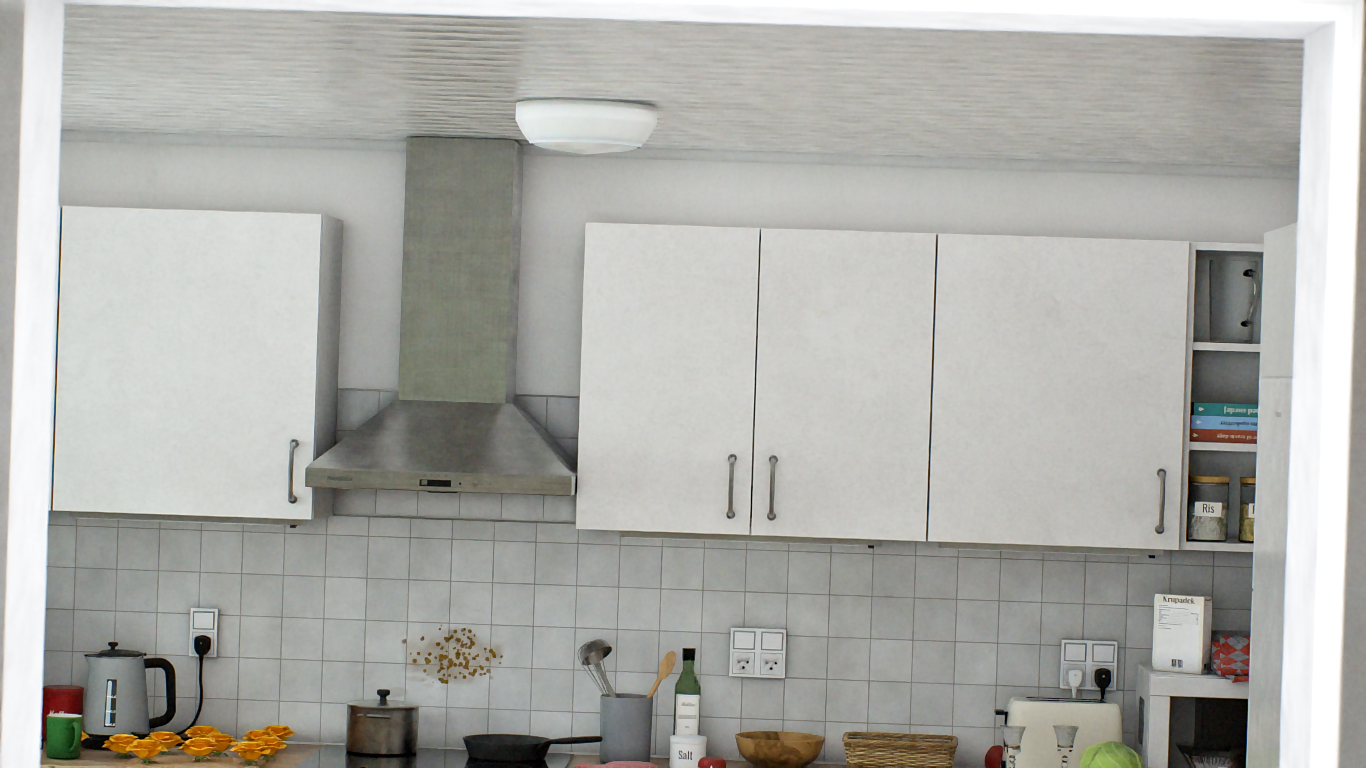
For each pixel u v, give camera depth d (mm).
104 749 8137
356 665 8381
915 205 8330
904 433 7980
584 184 8363
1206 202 8301
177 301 8049
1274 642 6431
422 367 8124
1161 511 7912
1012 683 8315
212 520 8107
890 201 8333
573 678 8360
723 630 8344
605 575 8355
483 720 8369
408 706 8169
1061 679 8297
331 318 8242
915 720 8325
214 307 8046
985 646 8318
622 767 7879
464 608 8370
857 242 7983
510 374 8209
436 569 8373
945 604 8321
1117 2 2450
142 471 8054
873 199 8334
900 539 7981
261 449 8042
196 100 7238
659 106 6974
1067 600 8309
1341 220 2444
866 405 7983
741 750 8157
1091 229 8313
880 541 8042
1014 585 8314
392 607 8377
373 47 5867
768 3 2461
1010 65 5807
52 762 7847
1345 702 2402
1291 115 6672
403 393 8126
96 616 8408
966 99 6544
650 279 8003
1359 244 2400
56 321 8062
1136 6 2450
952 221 8327
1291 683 2652
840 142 7871
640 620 8352
